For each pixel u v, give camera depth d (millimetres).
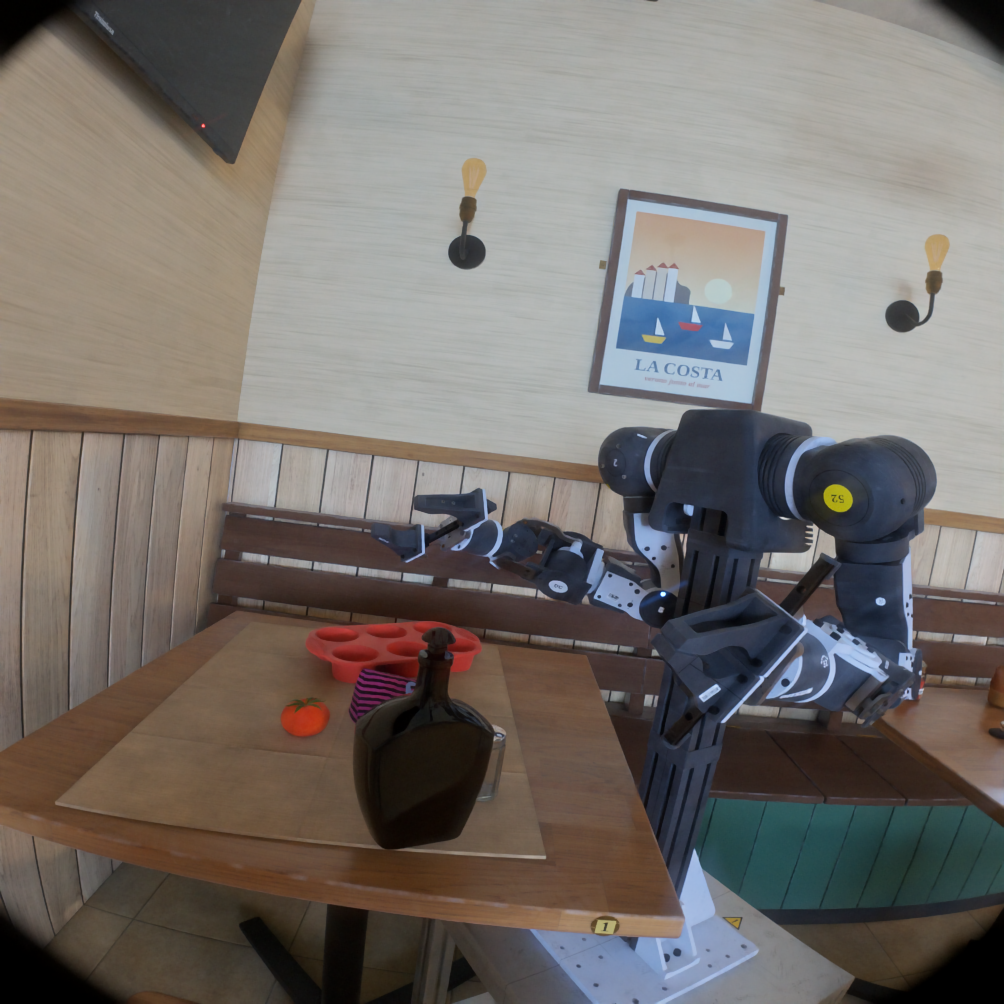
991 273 1542
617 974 647
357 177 1541
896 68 1501
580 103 1522
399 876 490
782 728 1551
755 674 351
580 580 790
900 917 1283
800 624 346
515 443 1588
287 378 1580
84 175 857
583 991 625
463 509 694
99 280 955
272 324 1571
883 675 409
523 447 1589
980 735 917
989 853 1239
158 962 959
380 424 1587
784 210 1538
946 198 1529
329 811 564
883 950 1169
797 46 1502
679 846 693
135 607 1223
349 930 813
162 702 731
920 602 1571
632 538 796
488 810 604
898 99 1509
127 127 925
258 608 1626
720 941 714
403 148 1535
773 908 1248
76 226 870
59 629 982
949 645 1560
